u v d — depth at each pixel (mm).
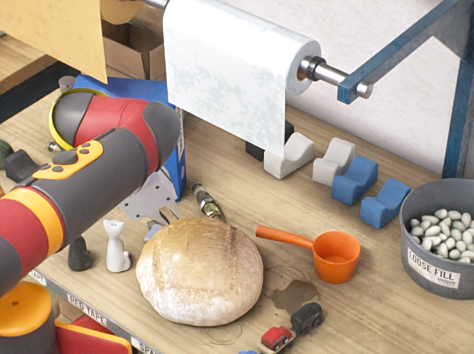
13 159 2006
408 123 2012
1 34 2361
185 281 1697
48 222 1119
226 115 1602
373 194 1980
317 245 1809
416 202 1848
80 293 1790
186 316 1693
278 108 1509
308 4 2021
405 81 1959
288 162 2005
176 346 1693
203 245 1743
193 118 2181
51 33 1779
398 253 1853
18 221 1091
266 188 1999
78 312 2299
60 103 1402
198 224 1795
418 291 1779
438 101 1930
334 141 2032
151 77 2015
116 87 1852
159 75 2036
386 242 1876
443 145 1981
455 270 1703
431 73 1905
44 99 2245
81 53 1749
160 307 1705
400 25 1893
